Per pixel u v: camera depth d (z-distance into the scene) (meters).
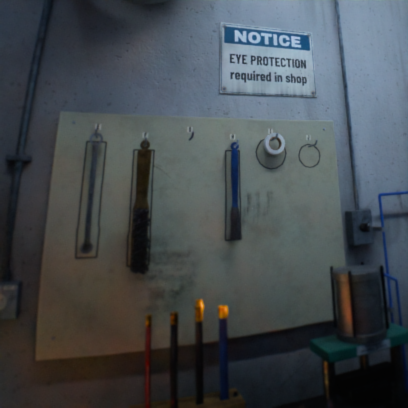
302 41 1.500
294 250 1.167
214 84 1.306
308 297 1.129
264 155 1.242
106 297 0.937
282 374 1.054
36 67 1.087
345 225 1.300
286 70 1.427
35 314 0.891
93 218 0.994
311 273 1.160
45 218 0.981
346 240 1.282
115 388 0.894
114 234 1.000
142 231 0.962
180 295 1.005
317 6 1.595
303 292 1.130
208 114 1.261
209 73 1.313
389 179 1.431
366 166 1.414
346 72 1.532
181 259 1.040
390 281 1.286
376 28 1.676
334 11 1.620
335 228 1.242
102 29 1.226
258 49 1.414
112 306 0.935
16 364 0.832
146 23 1.291
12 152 1.006
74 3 1.220
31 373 0.837
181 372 0.965
